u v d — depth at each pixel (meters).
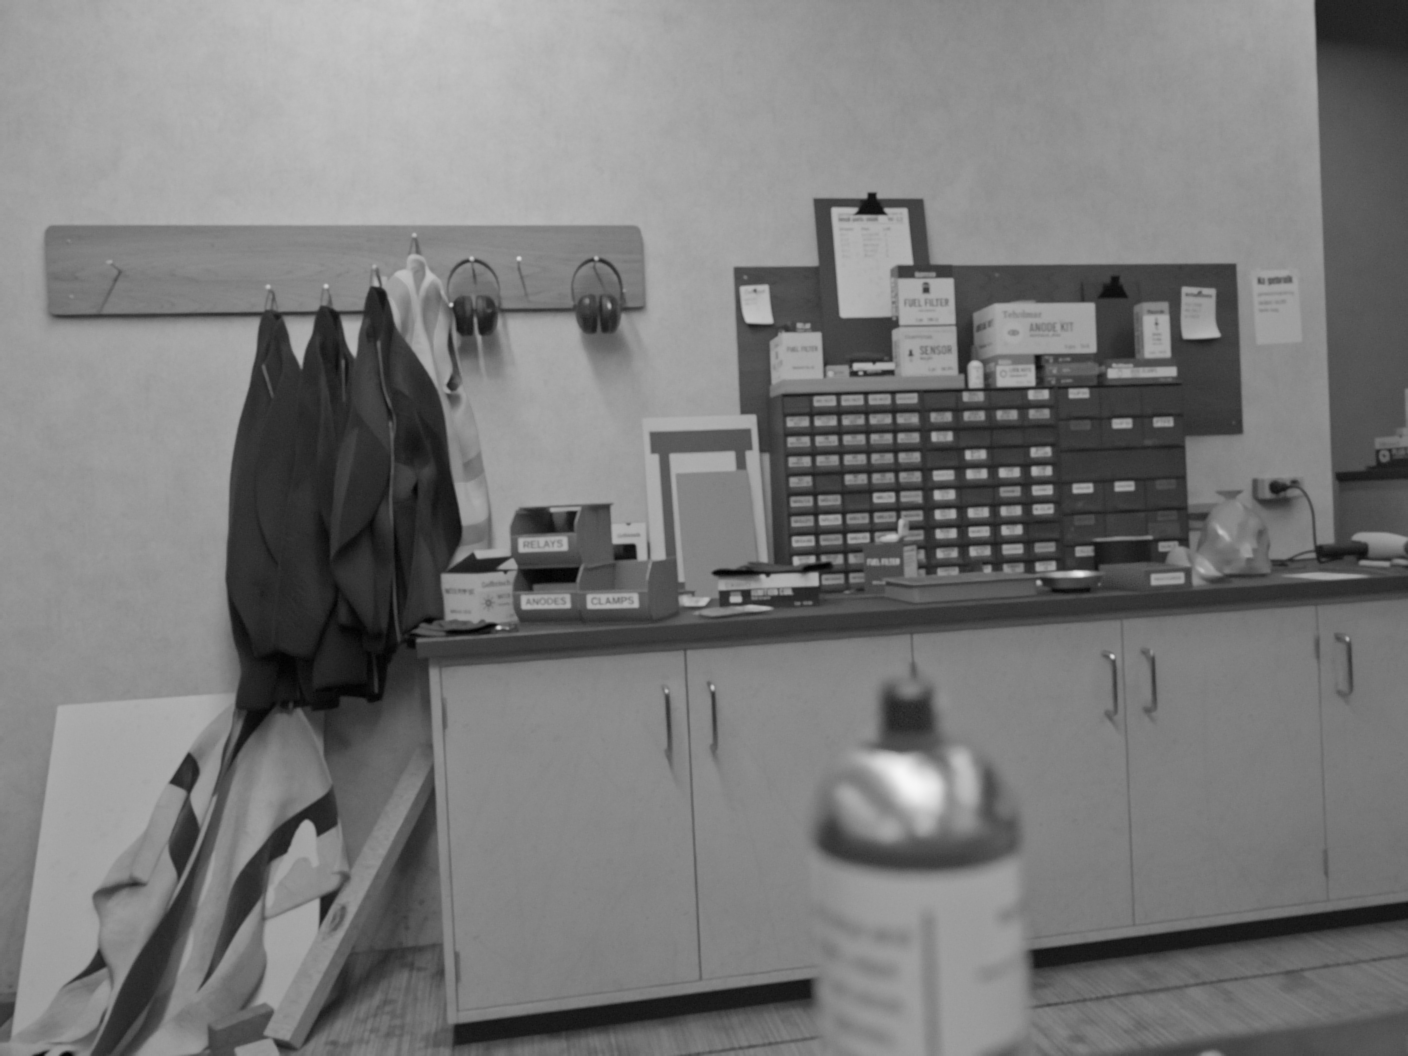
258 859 2.319
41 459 2.494
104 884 2.295
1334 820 2.439
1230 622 2.388
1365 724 2.452
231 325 2.566
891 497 2.696
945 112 2.885
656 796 2.160
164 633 2.544
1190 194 3.016
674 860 2.168
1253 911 2.404
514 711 2.109
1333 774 2.438
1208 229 3.027
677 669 2.166
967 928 0.305
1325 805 2.435
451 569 2.361
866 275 2.814
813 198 2.817
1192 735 2.373
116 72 2.517
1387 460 3.466
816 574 2.336
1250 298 3.052
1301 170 3.079
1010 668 2.295
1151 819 2.357
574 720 2.130
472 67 2.662
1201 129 3.021
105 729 2.480
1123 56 2.977
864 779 0.319
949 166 2.888
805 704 2.215
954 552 2.727
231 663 2.571
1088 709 2.328
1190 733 2.372
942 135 2.884
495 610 2.309
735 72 2.781
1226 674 2.387
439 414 2.477
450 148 2.654
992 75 2.908
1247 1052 0.481
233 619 2.440
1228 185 3.037
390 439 2.416
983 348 2.831
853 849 0.313
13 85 2.478
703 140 2.767
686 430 2.744
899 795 0.311
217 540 2.564
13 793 2.488
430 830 2.657
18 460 2.485
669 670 2.163
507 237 2.663
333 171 2.605
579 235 2.694
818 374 2.674
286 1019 2.165
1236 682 2.392
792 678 2.209
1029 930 2.307
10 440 2.482
